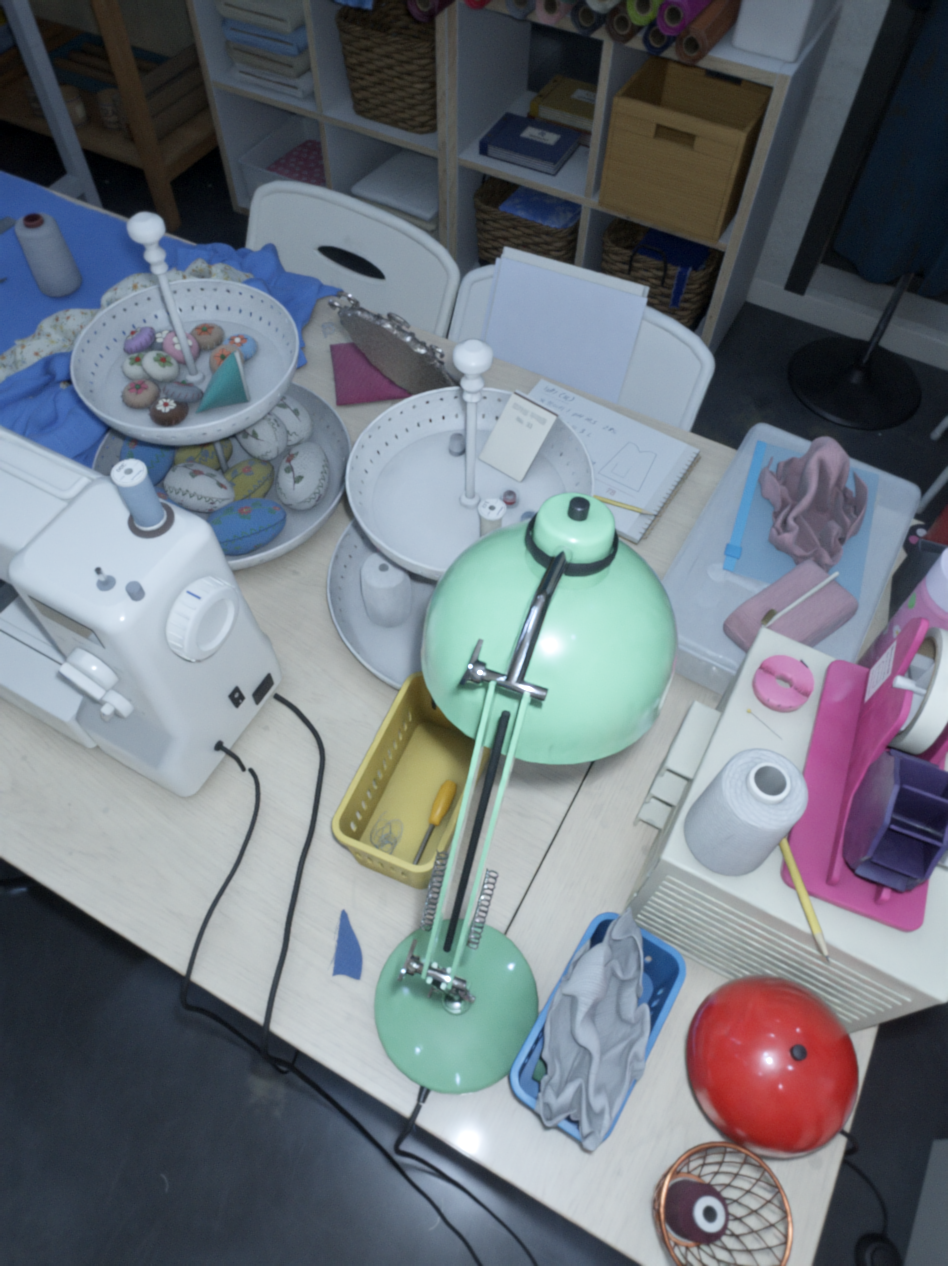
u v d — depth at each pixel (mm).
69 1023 1441
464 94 2034
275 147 2621
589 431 1154
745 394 2274
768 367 2332
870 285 2371
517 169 2107
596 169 1988
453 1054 741
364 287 1420
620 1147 726
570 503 432
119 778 893
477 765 427
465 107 2064
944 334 2277
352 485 848
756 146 1897
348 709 940
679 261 2192
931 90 1642
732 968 767
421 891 838
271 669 910
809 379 2281
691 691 960
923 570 940
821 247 2258
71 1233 1286
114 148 2488
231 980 791
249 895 832
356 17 2123
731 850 599
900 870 559
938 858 552
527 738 460
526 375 1224
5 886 1272
